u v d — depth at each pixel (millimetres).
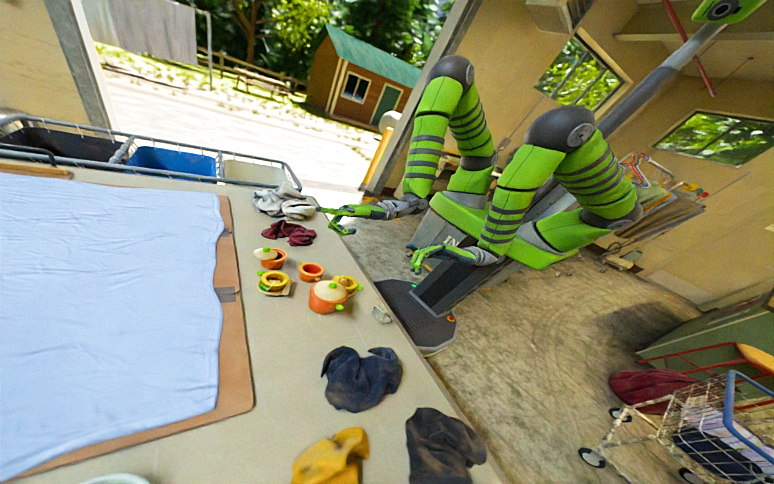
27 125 904
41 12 1589
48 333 331
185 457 279
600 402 1581
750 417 1922
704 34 554
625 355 2122
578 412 1462
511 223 572
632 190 573
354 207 571
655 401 1336
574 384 1646
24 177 573
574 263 3862
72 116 2022
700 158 3834
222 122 4607
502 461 1106
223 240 600
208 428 306
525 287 2640
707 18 524
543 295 2610
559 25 2270
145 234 538
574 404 1504
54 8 1541
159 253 505
